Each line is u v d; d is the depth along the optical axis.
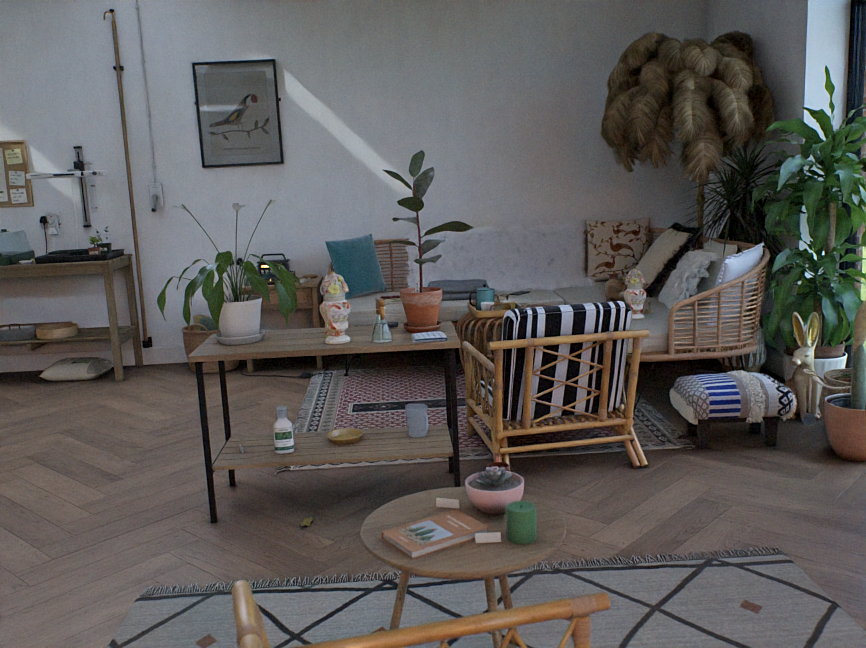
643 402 4.567
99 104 5.759
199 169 5.871
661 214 6.088
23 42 5.663
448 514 2.094
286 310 3.178
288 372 5.652
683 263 4.901
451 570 1.841
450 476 3.616
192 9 5.677
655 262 5.214
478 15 5.775
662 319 4.489
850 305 4.046
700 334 4.193
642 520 3.089
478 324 4.725
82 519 3.332
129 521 3.291
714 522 3.045
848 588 2.545
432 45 5.796
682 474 3.519
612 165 6.007
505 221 6.042
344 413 4.606
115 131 5.797
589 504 3.255
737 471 3.525
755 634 2.315
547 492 3.392
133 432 4.457
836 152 4.241
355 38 5.763
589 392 3.644
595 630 2.370
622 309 3.486
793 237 4.753
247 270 3.379
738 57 4.788
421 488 3.495
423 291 3.438
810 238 4.684
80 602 2.671
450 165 5.951
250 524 3.211
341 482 3.604
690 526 3.021
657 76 4.897
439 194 5.984
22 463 4.038
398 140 5.902
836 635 2.292
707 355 4.174
